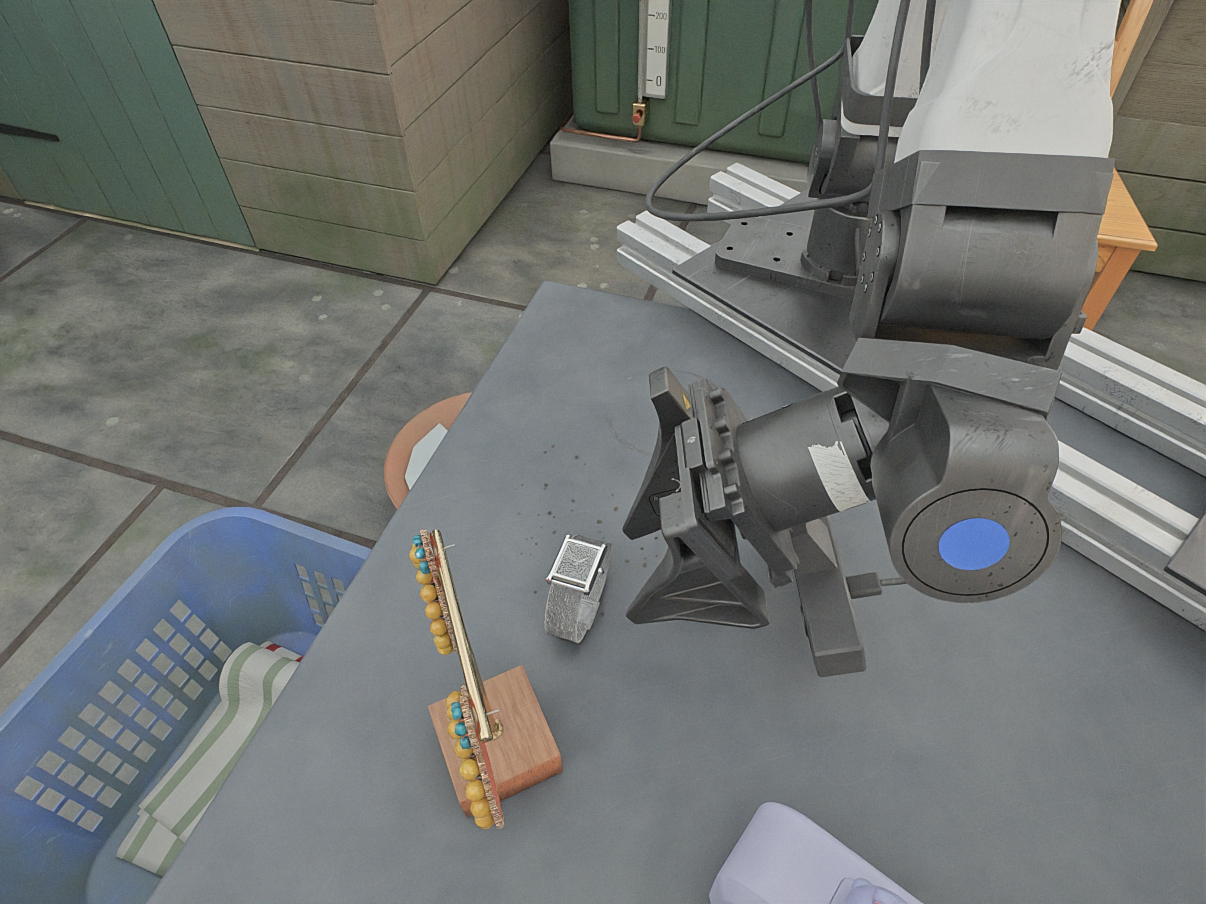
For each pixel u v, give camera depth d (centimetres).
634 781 40.3
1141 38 156.5
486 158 203.0
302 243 197.5
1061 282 28.0
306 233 194.3
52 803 112.3
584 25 197.2
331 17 148.4
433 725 42.5
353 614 47.2
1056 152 26.8
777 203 70.0
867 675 44.0
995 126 26.8
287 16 151.3
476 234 209.2
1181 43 156.6
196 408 166.2
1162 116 166.9
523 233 209.1
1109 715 42.2
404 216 179.2
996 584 27.7
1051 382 27.1
